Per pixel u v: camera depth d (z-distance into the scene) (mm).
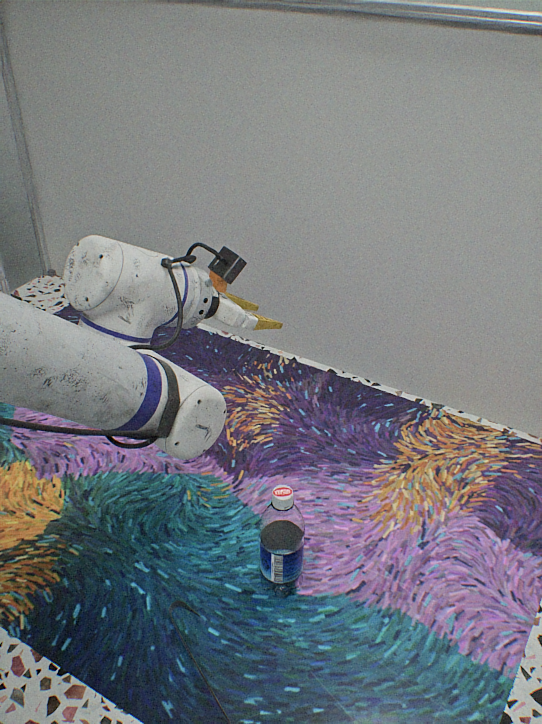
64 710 977
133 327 903
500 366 1426
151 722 962
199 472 1376
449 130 1238
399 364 1562
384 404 1554
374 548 1217
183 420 809
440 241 1357
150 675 1021
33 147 1847
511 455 1414
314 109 1358
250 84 1405
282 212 1523
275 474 1371
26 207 2255
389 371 1587
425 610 1112
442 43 1170
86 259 867
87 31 1556
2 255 2230
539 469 1379
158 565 1188
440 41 1170
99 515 1283
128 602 1126
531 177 1203
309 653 1050
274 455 1417
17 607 1118
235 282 1703
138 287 881
